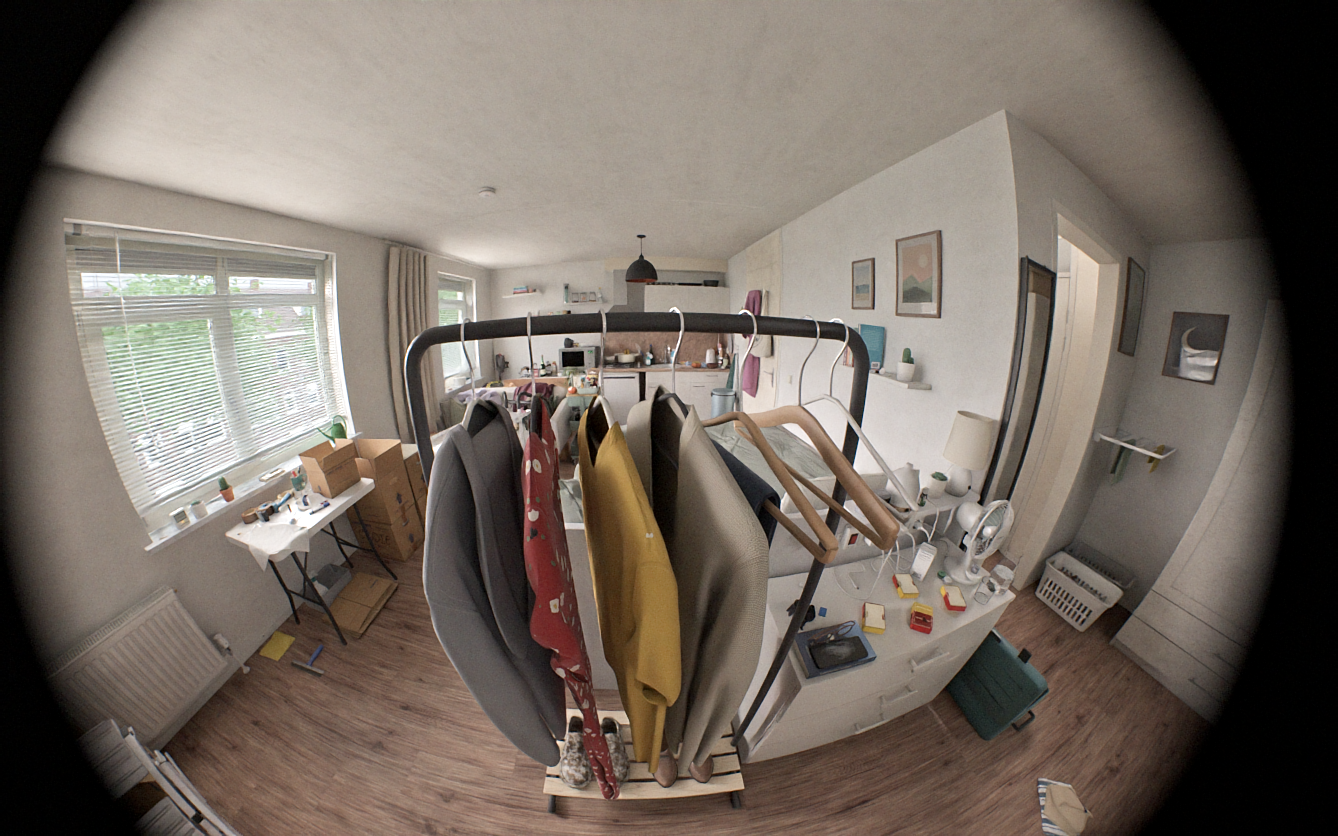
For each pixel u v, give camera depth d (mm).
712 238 3165
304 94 424
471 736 821
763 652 798
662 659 254
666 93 865
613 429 345
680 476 357
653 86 823
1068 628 711
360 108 602
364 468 1591
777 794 619
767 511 392
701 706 290
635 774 673
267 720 513
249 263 986
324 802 365
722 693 288
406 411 2620
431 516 251
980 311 793
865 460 1626
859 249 1519
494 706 276
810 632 673
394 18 333
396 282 2221
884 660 544
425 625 1344
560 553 327
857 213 1457
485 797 594
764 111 915
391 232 1955
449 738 786
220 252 773
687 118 1035
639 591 245
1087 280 799
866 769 613
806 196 1734
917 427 1206
